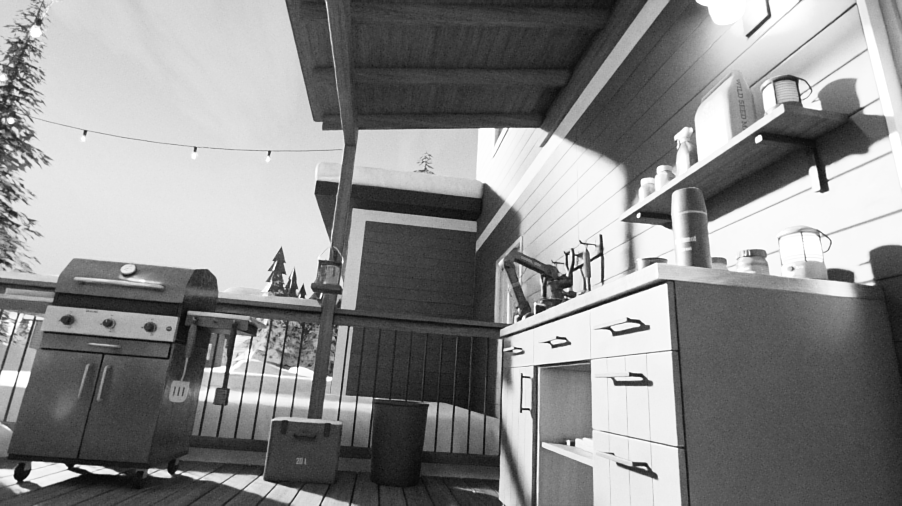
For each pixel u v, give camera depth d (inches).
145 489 91.01
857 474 40.18
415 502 98.02
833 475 39.92
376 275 257.99
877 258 46.59
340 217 142.31
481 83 134.80
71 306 96.41
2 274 126.79
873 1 50.43
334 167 254.07
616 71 110.06
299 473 108.29
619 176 103.65
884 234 46.13
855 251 48.93
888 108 46.76
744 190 65.72
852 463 40.40
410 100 148.70
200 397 136.41
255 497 91.91
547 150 156.14
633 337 47.88
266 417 132.92
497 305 205.80
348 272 256.67
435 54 128.24
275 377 425.87
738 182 67.05
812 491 39.34
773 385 41.54
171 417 98.50
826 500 39.27
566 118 140.90
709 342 41.96
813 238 47.87
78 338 94.33
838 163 51.83
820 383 42.10
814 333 43.39
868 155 48.51
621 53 108.28
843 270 50.05
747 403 40.81
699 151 67.11
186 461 121.30
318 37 118.25
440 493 108.08
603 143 113.45
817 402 41.57
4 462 102.57
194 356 107.91
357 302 252.78
